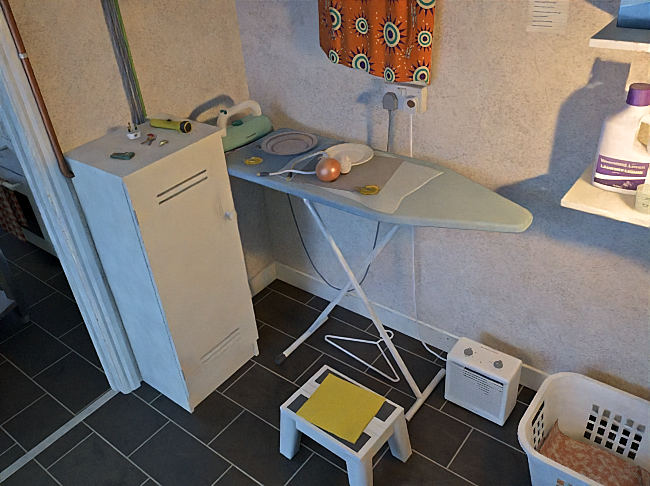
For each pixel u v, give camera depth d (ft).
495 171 5.979
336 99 6.843
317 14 6.422
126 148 5.862
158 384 7.432
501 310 6.828
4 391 7.763
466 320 7.261
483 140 5.892
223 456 6.625
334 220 7.901
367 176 5.887
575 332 6.325
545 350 6.706
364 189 5.654
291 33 6.785
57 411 7.392
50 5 5.381
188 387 6.911
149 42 6.322
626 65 4.743
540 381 6.927
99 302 6.765
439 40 5.664
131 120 6.428
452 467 6.273
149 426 7.072
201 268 6.493
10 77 5.253
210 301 6.774
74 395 7.600
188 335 6.645
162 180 5.695
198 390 7.229
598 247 5.673
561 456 6.096
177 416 7.168
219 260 6.691
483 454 6.377
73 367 8.043
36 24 5.332
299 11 6.557
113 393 7.566
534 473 5.691
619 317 5.900
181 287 6.331
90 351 8.290
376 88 6.408
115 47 6.021
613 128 4.565
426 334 7.790
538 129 5.473
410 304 7.764
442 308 7.423
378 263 7.767
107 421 7.190
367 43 5.927
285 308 8.747
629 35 4.039
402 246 7.334
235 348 7.417
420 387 7.246
